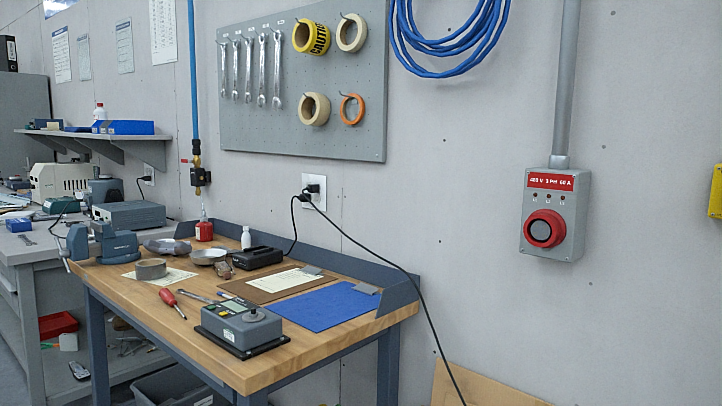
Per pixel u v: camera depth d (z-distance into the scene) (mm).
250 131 1839
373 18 1347
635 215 953
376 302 1301
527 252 1032
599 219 1001
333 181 1568
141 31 2482
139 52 2528
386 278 1415
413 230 1355
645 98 919
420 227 1336
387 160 1395
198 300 1298
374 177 1439
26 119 3673
